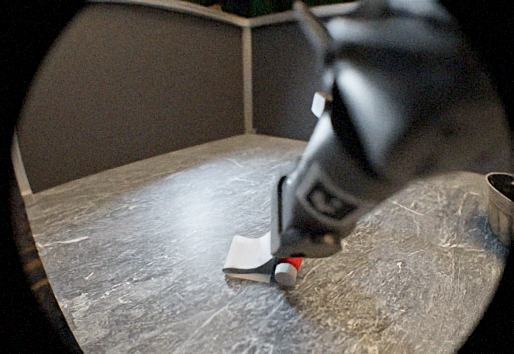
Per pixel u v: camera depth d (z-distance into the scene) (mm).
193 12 778
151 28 697
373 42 76
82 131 620
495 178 418
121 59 653
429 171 83
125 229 413
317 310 265
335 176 121
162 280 304
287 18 890
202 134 1008
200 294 285
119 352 206
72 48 527
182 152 898
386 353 210
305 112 1027
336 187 126
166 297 278
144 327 237
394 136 69
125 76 680
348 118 119
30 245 1480
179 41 796
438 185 609
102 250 355
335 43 99
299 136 1087
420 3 51
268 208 491
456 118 57
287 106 1070
